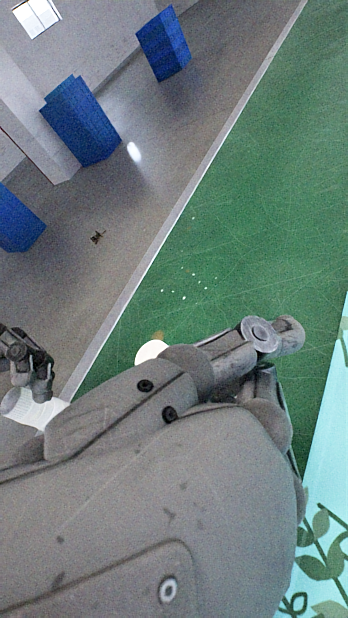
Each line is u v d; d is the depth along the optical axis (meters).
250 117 0.409
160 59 4.480
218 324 0.221
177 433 0.051
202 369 0.069
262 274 0.228
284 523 0.053
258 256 0.241
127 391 0.055
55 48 8.312
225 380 0.076
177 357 0.069
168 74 4.627
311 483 0.135
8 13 7.262
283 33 0.555
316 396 0.157
